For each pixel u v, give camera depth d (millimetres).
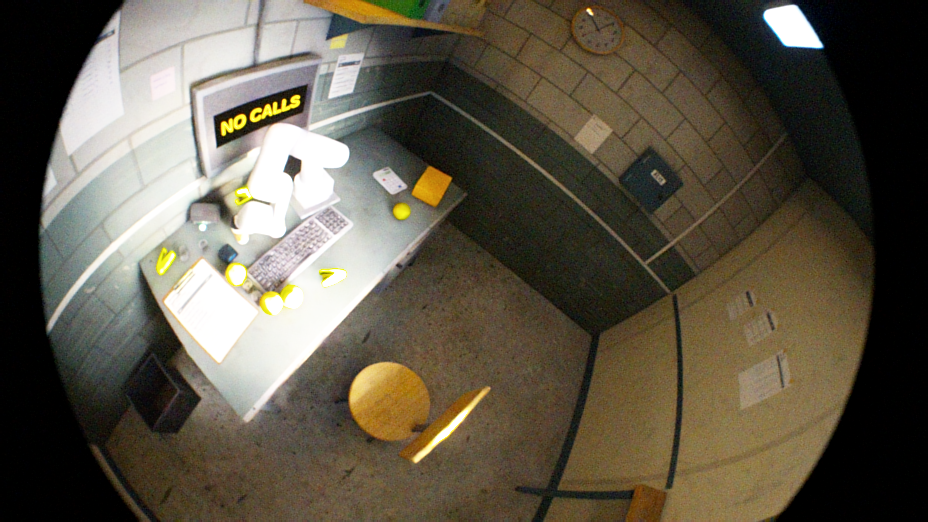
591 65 1235
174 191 587
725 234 1304
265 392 599
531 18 1207
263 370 631
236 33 437
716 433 703
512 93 1558
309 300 822
